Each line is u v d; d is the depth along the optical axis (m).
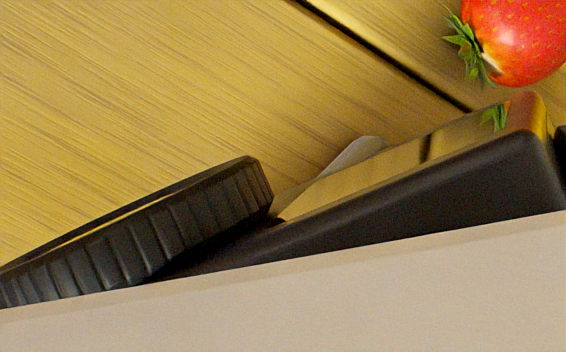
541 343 0.073
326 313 0.079
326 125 0.223
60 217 0.193
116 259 0.120
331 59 0.223
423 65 0.236
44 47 0.190
